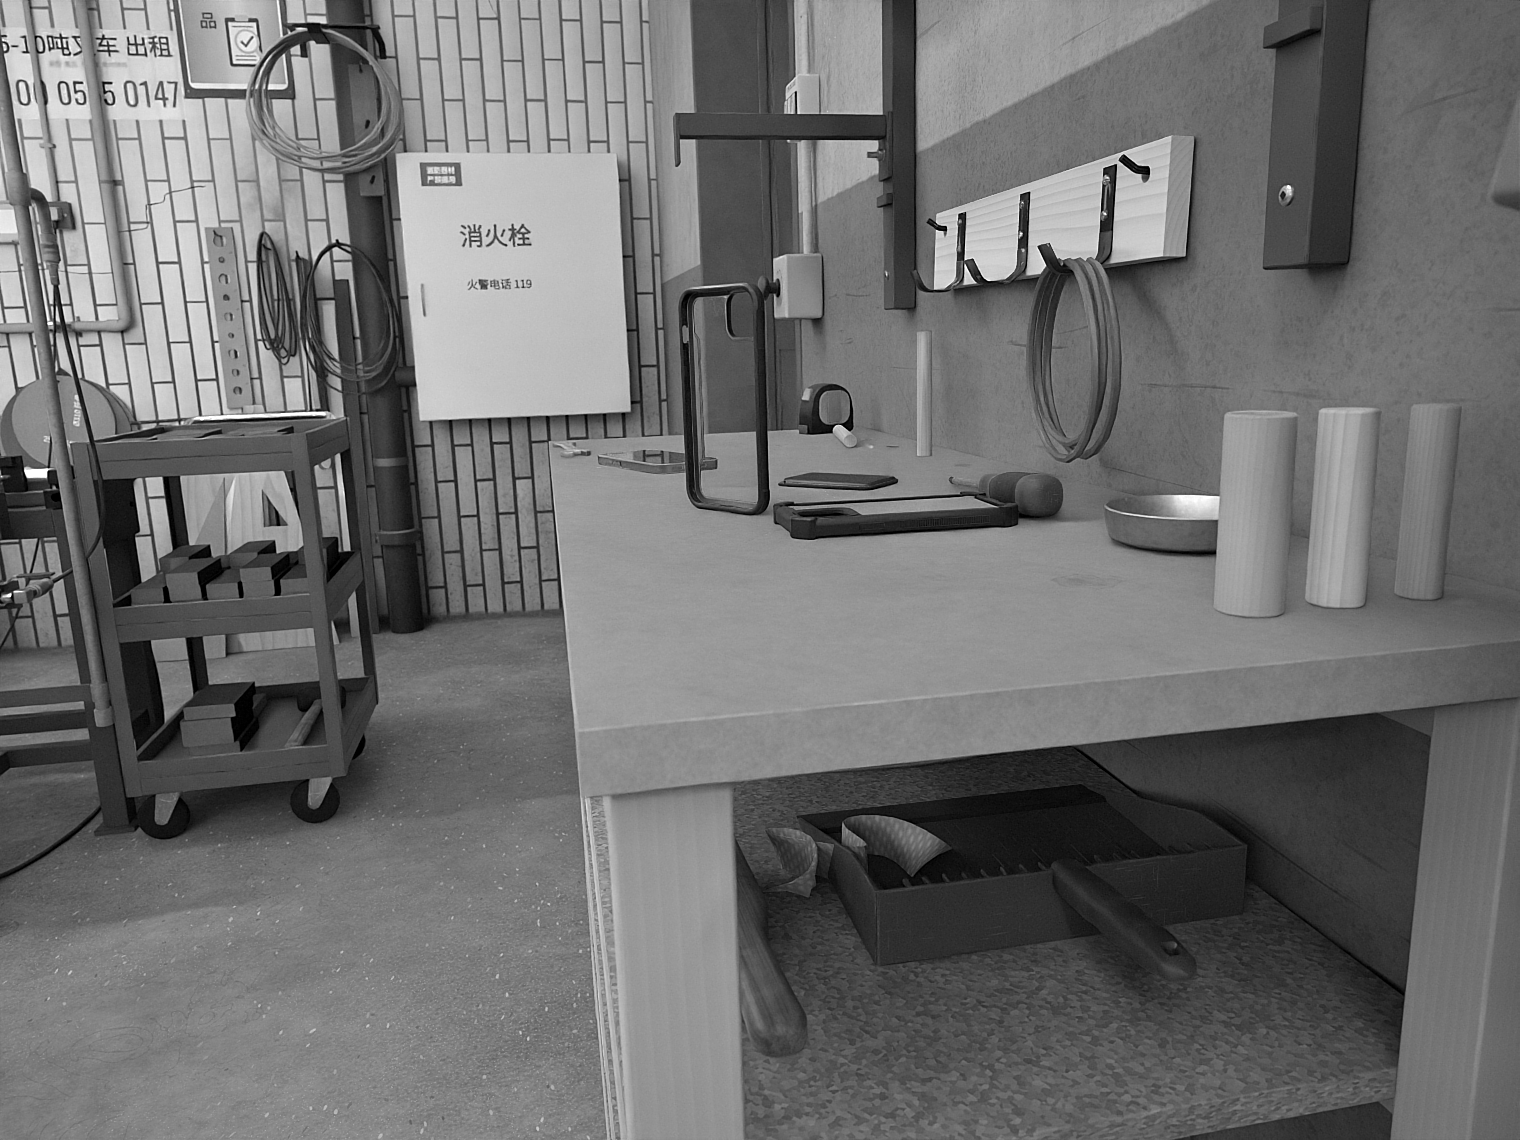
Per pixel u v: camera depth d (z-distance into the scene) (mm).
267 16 3558
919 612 516
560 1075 1510
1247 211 703
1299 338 663
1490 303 529
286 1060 1560
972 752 404
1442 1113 520
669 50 3337
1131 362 853
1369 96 595
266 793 2511
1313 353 652
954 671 424
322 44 3612
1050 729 408
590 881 1290
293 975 1773
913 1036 586
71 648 3804
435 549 4005
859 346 1575
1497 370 527
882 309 1459
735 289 785
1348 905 655
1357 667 430
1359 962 650
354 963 1802
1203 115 741
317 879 2093
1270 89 673
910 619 504
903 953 652
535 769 2605
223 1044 1600
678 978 409
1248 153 698
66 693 1914
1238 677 420
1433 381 566
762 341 782
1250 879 749
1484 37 522
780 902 729
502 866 2123
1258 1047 568
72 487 1848
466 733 2863
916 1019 600
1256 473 475
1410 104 568
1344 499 489
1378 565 585
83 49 3438
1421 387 574
